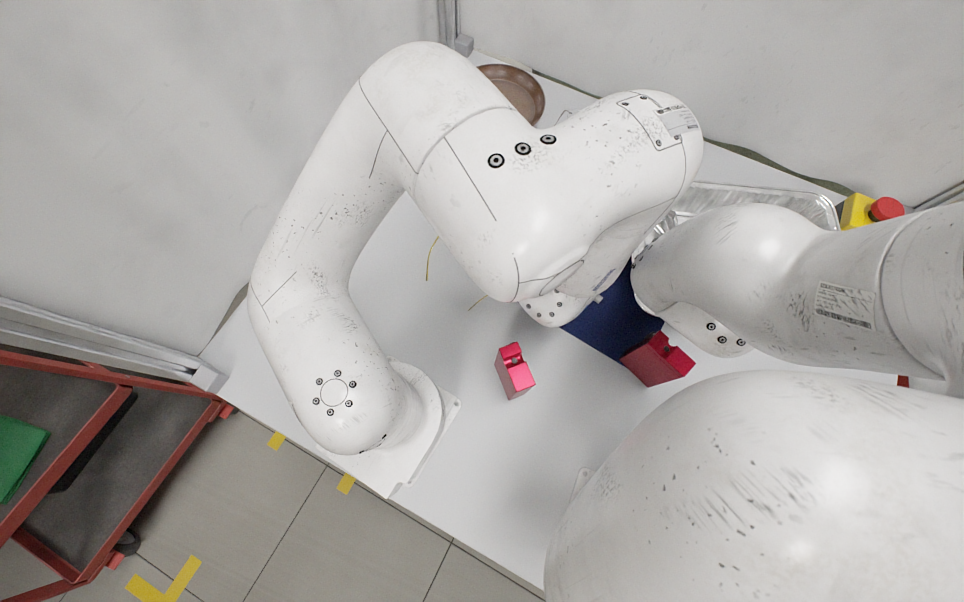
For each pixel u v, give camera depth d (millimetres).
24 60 287
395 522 1194
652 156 197
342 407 275
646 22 618
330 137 239
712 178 699
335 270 318
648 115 203
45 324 340
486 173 186
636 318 598
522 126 201
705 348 343
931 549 93
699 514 118
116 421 1091
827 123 620
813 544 99
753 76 609
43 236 343
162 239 451
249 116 473
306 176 256
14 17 277
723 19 570
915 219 173
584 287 335
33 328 340
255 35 444
